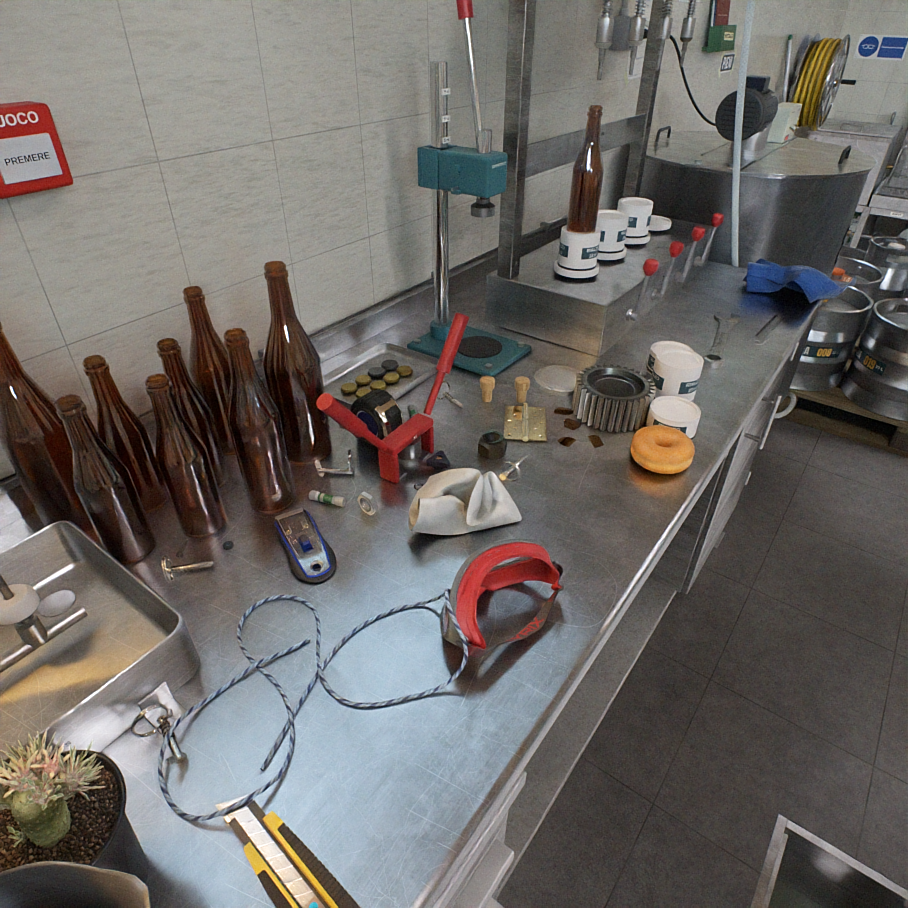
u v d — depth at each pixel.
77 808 0.421
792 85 3.505
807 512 2.177
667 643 1.728
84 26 0.702
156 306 0.900
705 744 1.488
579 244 1.213
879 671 1.650
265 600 0.712
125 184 0.803
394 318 1.327
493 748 0.573
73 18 0.691
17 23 0.652
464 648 0.613
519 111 1.073
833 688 1.609
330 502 0.849
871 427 2.621
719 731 1.515
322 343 1.178
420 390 1.110
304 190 1.039
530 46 1.028
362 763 0.561
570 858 1.287
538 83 1.477
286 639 0.672
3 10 0.638
